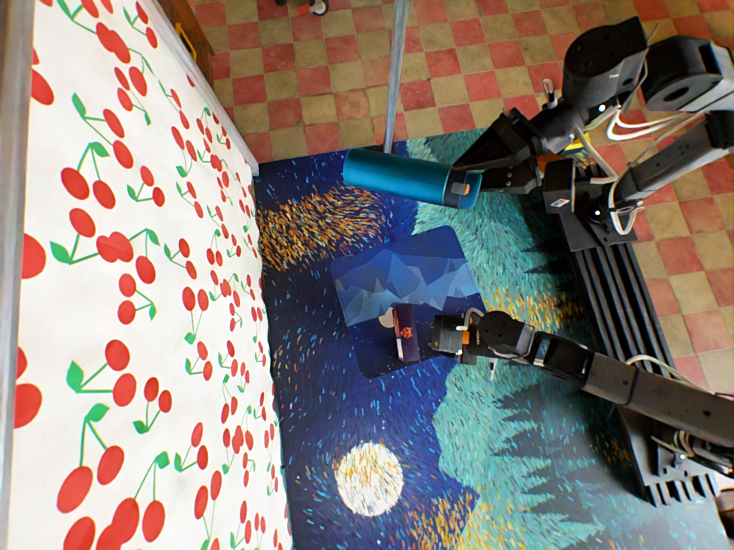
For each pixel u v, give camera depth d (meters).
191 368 0.467
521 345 0.505
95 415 0.299
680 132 1.840
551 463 0.786
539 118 0.435
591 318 0.841
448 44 1.973
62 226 0.295
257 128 1.859
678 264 1.680
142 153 0.437
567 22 2.002
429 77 1.924
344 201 0.930
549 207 0.437
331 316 0.862
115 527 0.297
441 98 1.894
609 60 0.340
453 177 0.481
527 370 0.831
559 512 0.764
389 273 0.885
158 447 0.370
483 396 0.818
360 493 0.774
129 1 0.467
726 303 1.637
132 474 0.329
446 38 1.982
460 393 0.820
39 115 0.292
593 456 0.788
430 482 0.778
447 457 0.790
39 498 0.236
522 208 0.923
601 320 0.816
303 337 0.851
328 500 0.771
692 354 1.588
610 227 0.851
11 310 0.217
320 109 1.883
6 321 0.214
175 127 0.544
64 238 0.294
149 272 0.405
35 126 0.288
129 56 0.440
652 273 1.671
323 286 0.879
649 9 2.020
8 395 0.207
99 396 0.306
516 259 0.892
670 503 0.731
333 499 0.772
